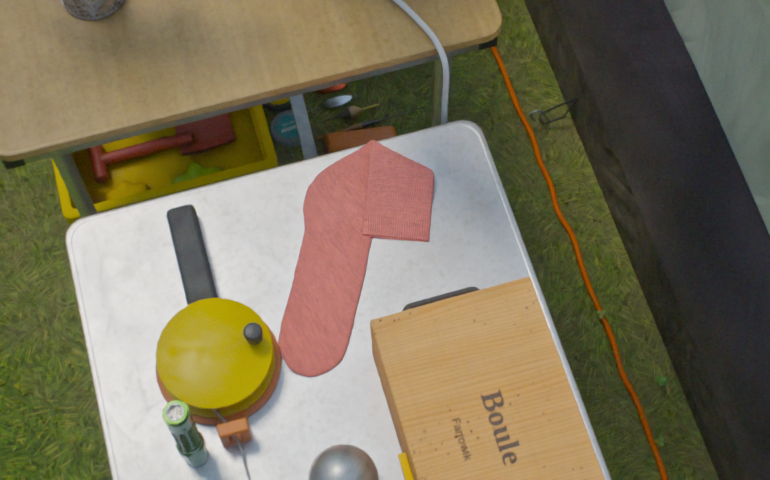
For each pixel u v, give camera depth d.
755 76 1.622
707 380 1.921
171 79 1.460
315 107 2.265
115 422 1.368
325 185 1.487
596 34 2.059
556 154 2.220
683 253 1.904
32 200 2.189
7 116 1.441
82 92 1.454
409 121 2.251
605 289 2.109
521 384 1.286
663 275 2.001
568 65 2.211
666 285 1.998
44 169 2.215
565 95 2.257
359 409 1.372
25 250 2.148
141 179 1.949
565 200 2.176
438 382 1.287
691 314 1.924
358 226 1.463
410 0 1.505
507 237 1.459
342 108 2.264
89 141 1.437
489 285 1.434
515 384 1.286
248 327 1.340
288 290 1.433
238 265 1.447
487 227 1.465
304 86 1.464
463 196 1.483
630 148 2.020
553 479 1.243
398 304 1.425
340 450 1.285
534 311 1.320
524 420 1.269
